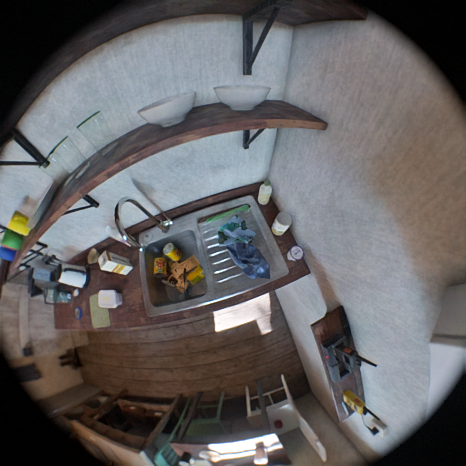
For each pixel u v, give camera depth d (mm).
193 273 657
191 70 162
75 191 143
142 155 173
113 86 108
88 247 557
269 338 1132
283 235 631
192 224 663
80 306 446
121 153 171
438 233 66
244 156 511
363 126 139
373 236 216
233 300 517
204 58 140
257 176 656
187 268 703
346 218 290
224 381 921
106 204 412
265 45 122
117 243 632
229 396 829
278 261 577
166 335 1133
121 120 198
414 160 78
